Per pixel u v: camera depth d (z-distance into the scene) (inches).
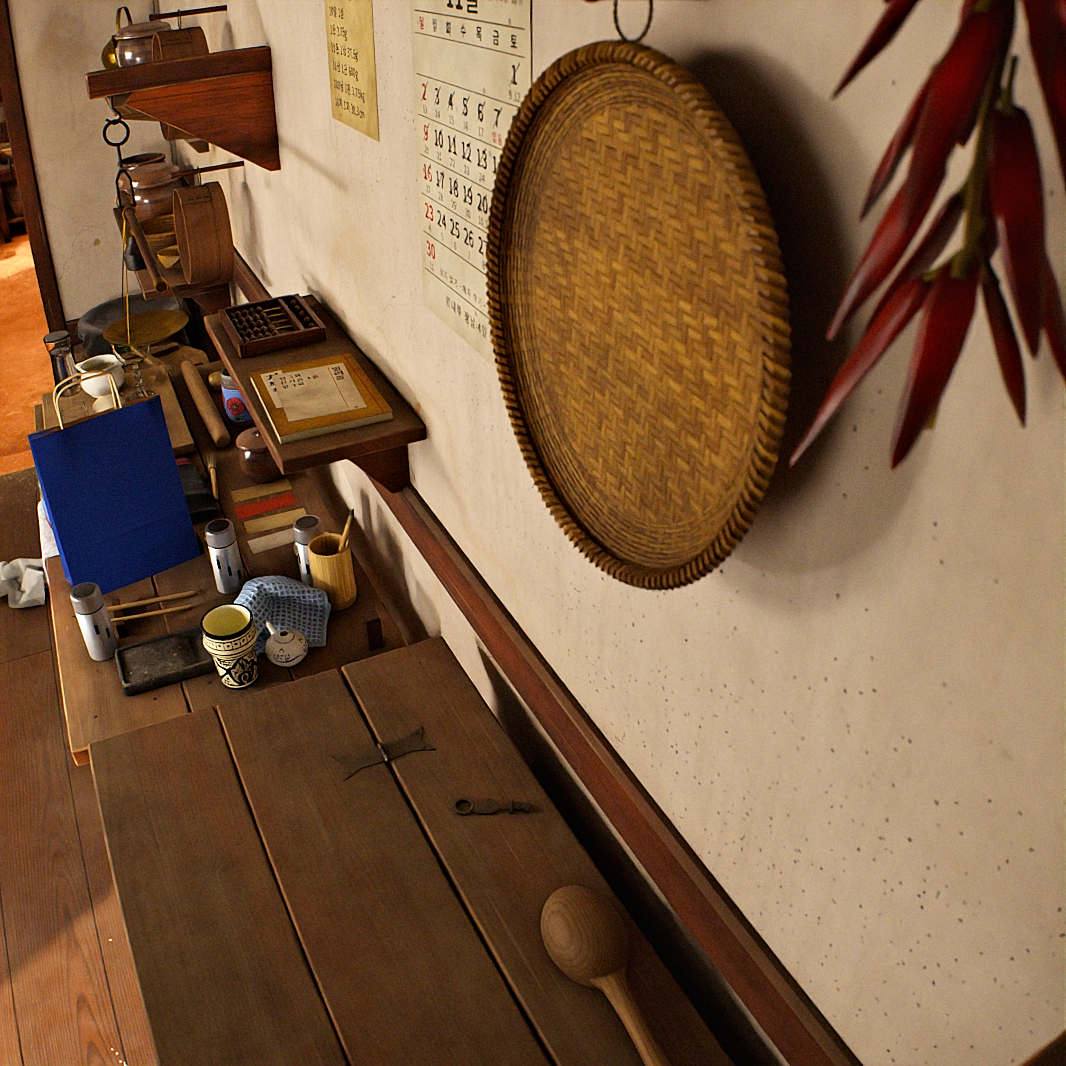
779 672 28.00
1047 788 19.34
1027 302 12.54
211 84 63.14
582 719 42.09
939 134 12.06
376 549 70.43
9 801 85.65
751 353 22.25
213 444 82.18
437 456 51.82
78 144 117.77
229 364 59.09
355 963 36.77
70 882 78.55
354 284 58.12
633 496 28.54
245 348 59.49
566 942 36.35
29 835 82.48
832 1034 29.62
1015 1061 21.74
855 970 27.82
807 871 29.12
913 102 13.51
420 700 49.17
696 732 33.58
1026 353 17.28
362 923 38.34
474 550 50.29
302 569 64.60
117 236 126.92
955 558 20.48
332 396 53.94
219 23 78.32
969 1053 23.43
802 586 25.96
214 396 89.79
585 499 30.90
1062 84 12.27
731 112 23.09
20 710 95.82
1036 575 18.44
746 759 30.93
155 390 88.01
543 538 41.56
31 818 84.14
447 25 36.44
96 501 62.39
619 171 25.41
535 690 45.68
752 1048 35.62
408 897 39.46
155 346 120.62
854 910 27.21
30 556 118.65
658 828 37.38
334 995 35.54
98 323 121.56
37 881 78.35
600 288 27.67
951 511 20.24
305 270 69.15
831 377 22.70
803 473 24.68
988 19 11.63
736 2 21.55
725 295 22.62
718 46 22.69
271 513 73.28
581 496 31.05
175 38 71.70
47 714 95.51
